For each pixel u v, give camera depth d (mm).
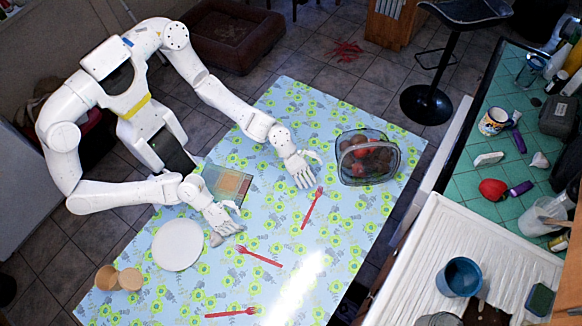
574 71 1300
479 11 1748
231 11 2968
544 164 1086
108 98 856
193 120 2495
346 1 3242
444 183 1111
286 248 1176
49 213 2097
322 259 1150
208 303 1084
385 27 2664
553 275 930
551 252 964
